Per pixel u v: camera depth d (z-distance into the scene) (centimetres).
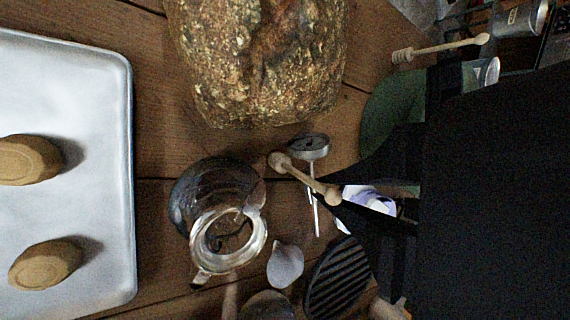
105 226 14.0
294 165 22.5
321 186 13.0
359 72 24.8
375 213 12.2
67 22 11.1
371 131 25.3
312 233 26.7
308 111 15.2
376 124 24.5
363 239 10.0
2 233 11.2
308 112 15.3
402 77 24.6
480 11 174.0
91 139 12.6
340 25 12.5
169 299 18.3
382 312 38.8
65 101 11.6
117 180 13.8
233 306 22.3
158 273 17.0
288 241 24.6
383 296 7.5
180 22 9.9
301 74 11.7
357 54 24.0
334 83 14.7
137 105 13.8
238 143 18.5
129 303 16.3
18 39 9.7
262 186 11.2
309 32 10.5
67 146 12.0
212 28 9.6
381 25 25.1
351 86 25.2
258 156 19.9
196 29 9.6
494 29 125.9
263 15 9.6
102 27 12.0
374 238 8.7
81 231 13.3
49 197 12.0
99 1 11.6
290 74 11.3
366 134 26.1
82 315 13.4
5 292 11.8
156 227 16.2
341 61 14.3
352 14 22.3
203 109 12.9
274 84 11.3
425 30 152.8
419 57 31.3
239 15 9.2
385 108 23.7
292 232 24.7
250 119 13.4
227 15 9.2
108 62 12.0
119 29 12.4
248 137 18.9
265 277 23.9
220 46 9.9
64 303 13.4
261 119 13.6
